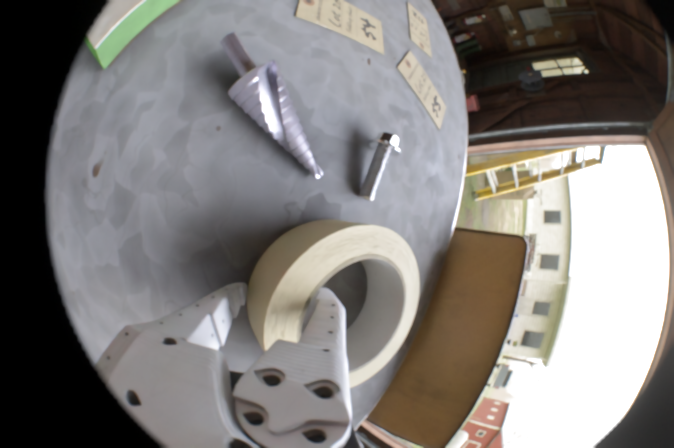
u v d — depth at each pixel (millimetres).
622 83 808
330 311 72
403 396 202
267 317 65
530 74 1544
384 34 173
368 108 157
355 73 147
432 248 226
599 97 1061
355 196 148
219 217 83
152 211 56
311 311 118
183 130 67
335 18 128
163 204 61
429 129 225
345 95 141
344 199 141
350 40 142
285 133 94
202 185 77
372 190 143
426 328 250
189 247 70
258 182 99
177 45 52
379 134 148
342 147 140
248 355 82
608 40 881
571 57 1502
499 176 2861
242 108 82
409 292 132
